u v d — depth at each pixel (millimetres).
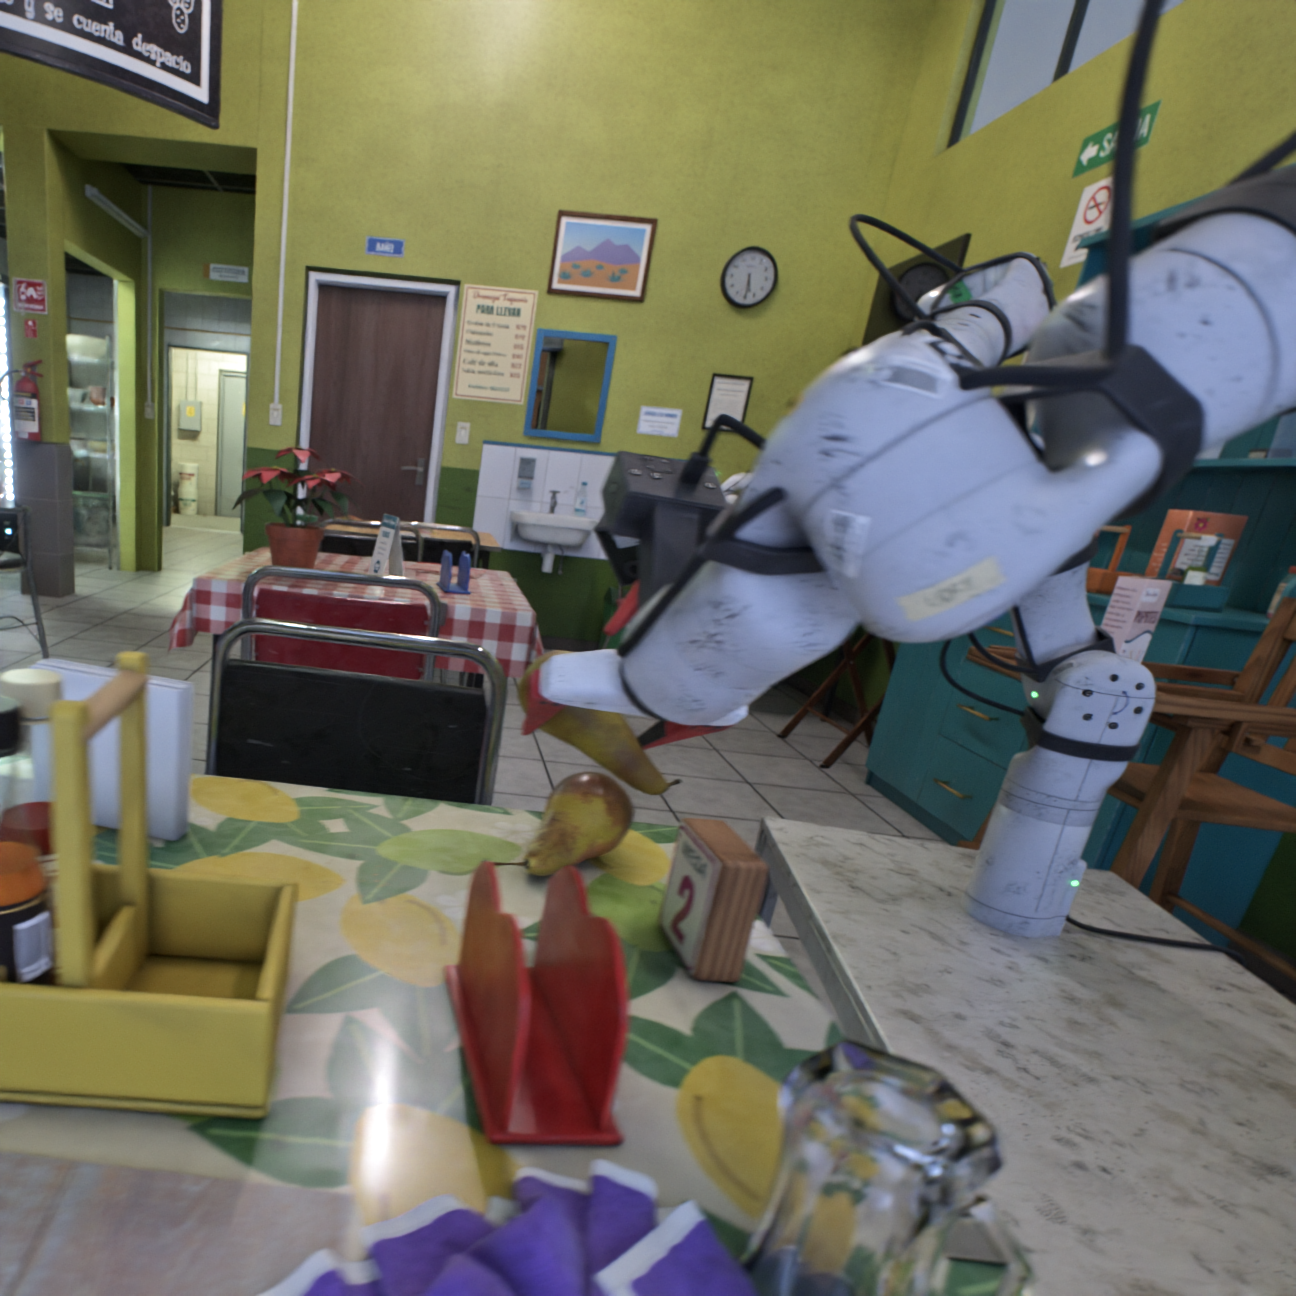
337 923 560
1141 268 271
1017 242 3437
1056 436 302
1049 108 3333
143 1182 347
